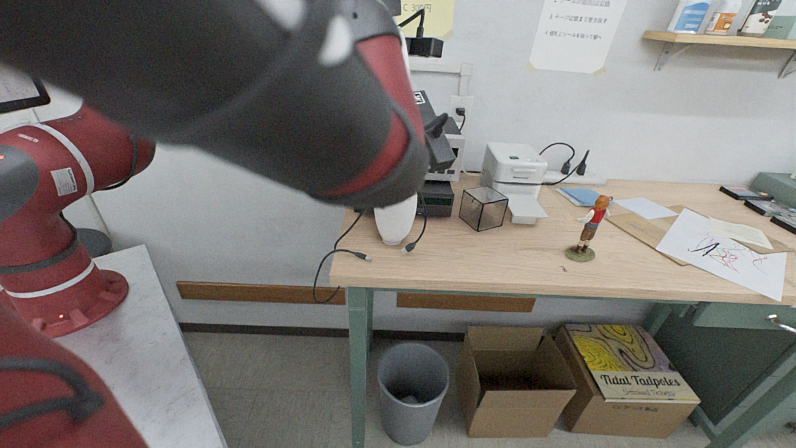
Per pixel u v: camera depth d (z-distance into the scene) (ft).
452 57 3.137
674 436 4.256
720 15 2.738
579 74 3.218
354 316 2.557
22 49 0.268
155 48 0.299
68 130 1.950
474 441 4.065
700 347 4.307
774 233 2.941
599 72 3.204
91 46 0.277
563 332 4.524
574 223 2.893
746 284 2.326
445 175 2.767
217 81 0.350
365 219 2.756
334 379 4.630
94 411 0.686
